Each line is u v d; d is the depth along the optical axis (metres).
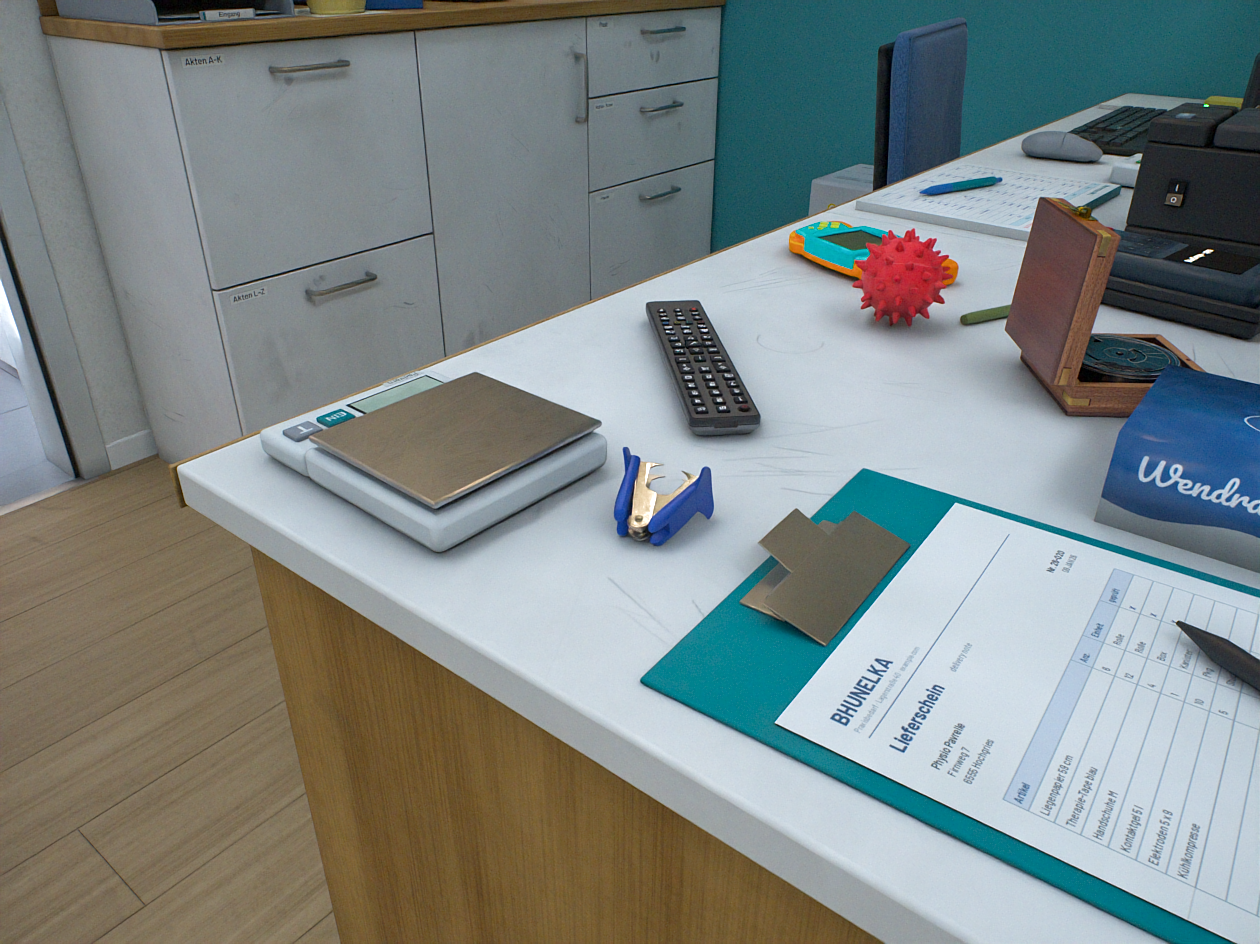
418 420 0.551
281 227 1.733
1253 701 0.391
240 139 1.622
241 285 1.711
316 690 0.614
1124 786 0.351
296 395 1.870
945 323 0.789
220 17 1.570
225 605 1.659
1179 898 0.310
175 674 1.503
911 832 0.337
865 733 0.374
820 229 0.955
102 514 1.921
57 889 1.160
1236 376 0.694
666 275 0.899
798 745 0.370
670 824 0.418
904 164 1.545
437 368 0.702
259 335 1.766
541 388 0.671
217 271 1.663
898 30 2.294
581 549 0.494
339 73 1.729
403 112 1.861
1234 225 0.921
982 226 1.032
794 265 0.929
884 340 0.754
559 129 2.208
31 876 1.176
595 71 2.242
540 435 0.535
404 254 1.970
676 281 0.884
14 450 2.161
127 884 1.167
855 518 0.499
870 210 1.111
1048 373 0.624
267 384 1.811
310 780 0.684
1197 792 0.349
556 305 2.390
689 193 2.685
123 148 1.691
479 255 2.135
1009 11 2.126
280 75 1.643
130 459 2.106
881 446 0.596
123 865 1.191
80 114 1.748
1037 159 1.390
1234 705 0.389
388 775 0.592
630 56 2.321
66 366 1.936
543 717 0.413
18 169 1.761
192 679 1.492
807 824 0.340
